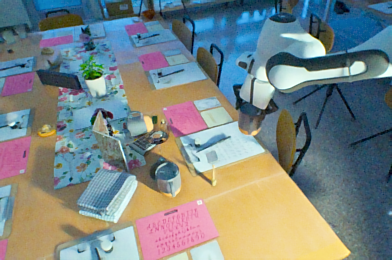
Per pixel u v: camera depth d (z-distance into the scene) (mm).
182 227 933
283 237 895
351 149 2227
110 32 2280
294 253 855
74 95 1577
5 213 995
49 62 1792
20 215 994
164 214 973
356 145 2259
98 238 910
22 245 907
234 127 1307
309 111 2621
